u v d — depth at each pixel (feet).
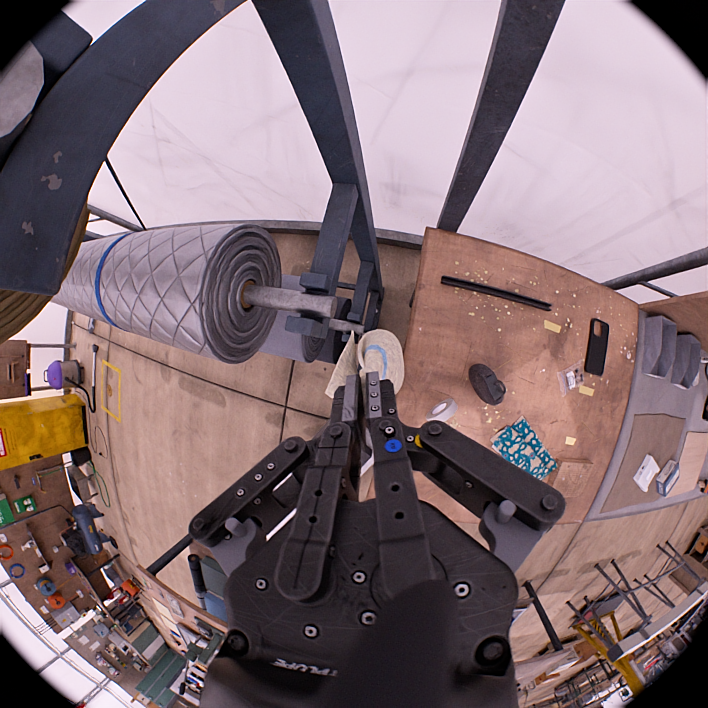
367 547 0.181
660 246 1.490
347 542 0.188
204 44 0.798
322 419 4.997
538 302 1.634
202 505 5.617
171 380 5.674
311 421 5.035
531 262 1.660
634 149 0.760
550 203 2.179
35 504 3.778
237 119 1.901
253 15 0.620
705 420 1.022
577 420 1.588
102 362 6.371
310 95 0.588
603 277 3.096
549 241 2.987
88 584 4.239
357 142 0.939
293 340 2.160
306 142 2.345
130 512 6.413
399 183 2.930
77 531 5.296
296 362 5.074
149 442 5.924
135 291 0.935
